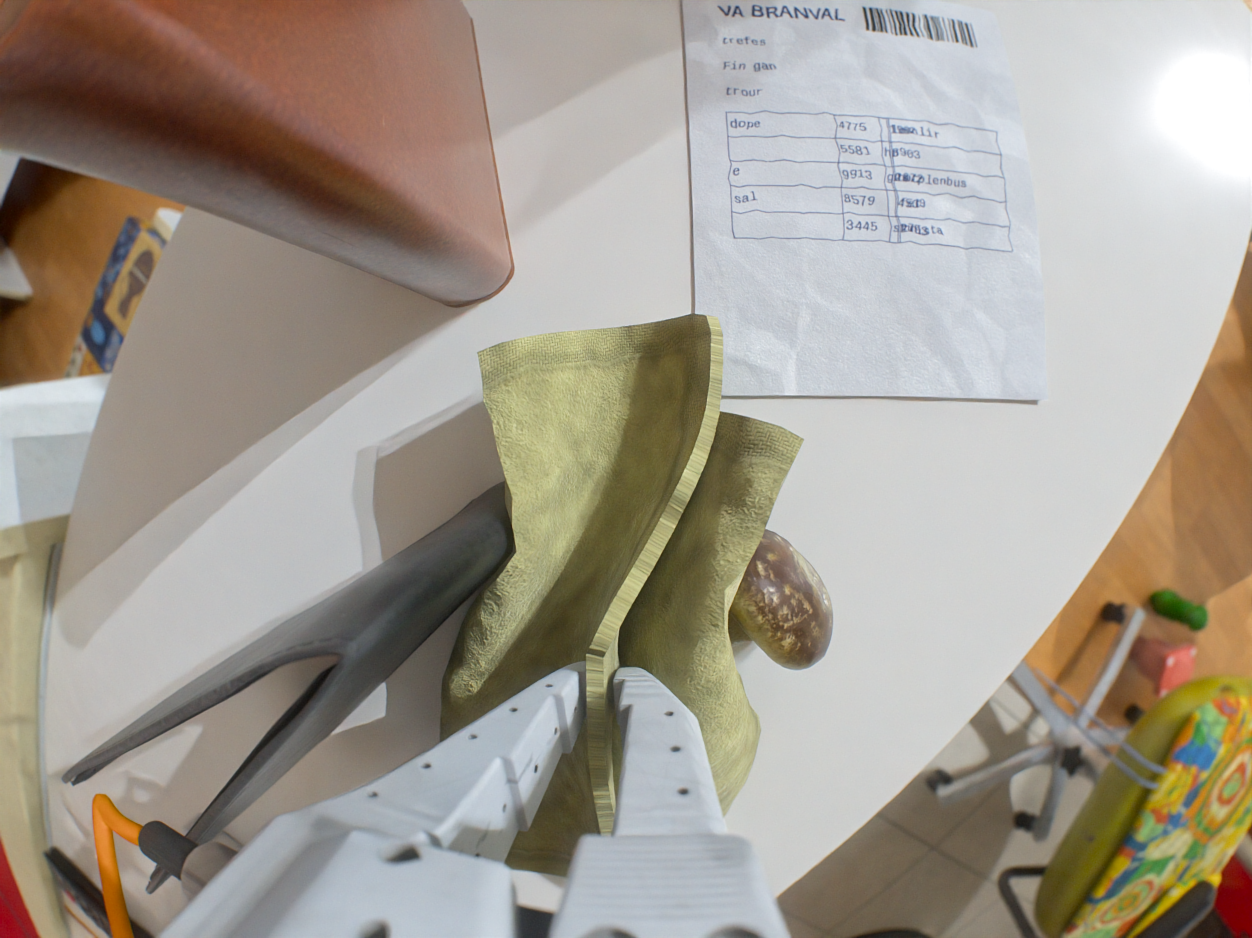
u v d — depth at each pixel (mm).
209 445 158
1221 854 393
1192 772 401
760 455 107
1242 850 604
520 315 142
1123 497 127
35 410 194
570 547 130
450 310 144
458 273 118
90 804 200
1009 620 135
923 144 124
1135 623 773
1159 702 480
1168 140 111
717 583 103
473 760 79
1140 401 124
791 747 146
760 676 145
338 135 61
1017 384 128
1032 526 132
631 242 137
